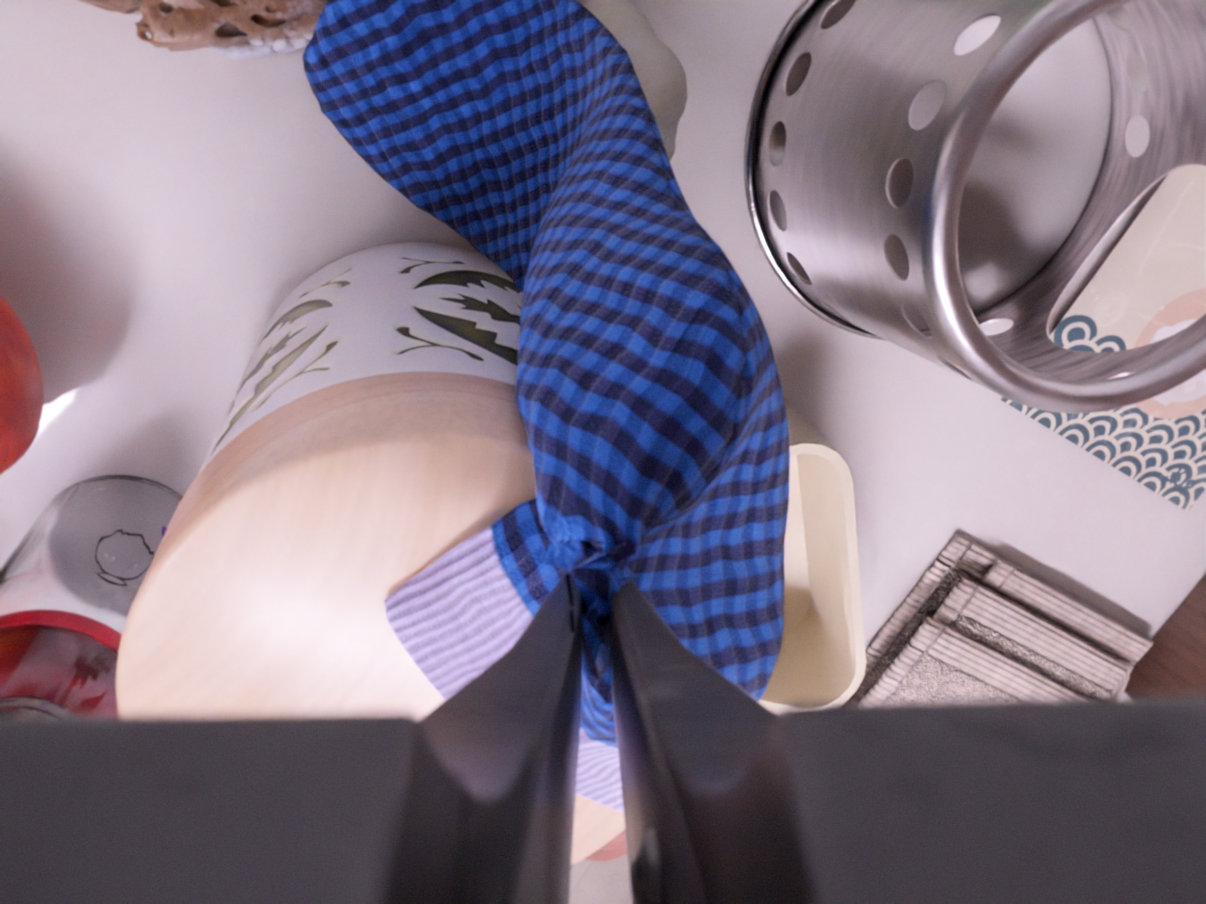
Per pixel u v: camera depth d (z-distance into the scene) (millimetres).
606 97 205
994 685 356
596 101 212
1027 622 354
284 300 272
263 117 254
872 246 225
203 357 277
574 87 224
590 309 157
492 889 57
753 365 149
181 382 279
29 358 239
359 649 162
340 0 224
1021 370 219
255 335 277
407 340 193
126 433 282
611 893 1669
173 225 261
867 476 333
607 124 197
